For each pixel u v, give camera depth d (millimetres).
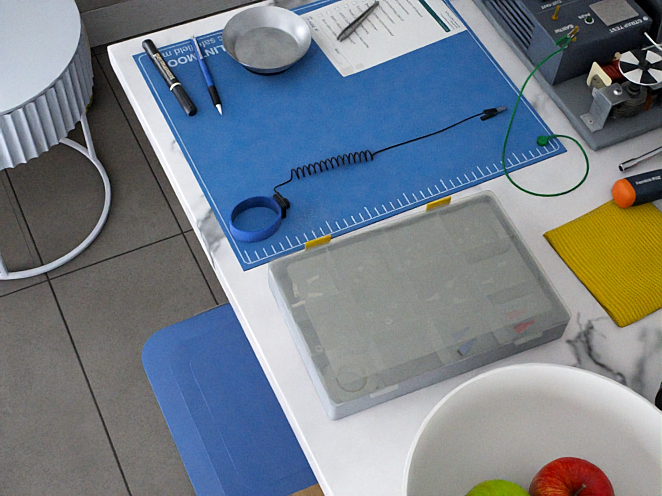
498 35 1319
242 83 1249
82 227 2239
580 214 1154
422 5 1343
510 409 946
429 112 1234
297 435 1004
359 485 955
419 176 1174
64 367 2038
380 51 1290
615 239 1128
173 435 1685
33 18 1881
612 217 1144
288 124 1213
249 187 1155
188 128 1203
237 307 1069
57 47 1841
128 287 2153
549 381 917
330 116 1223
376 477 960
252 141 1195
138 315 2114
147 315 2115
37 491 1889
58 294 2137
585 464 888
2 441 1943
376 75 1266
